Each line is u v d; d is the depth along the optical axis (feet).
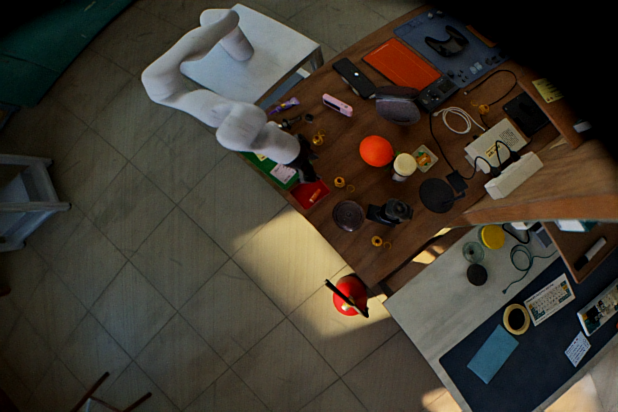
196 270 6.665
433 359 3.937
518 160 2.237
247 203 6.023
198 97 2.124
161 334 7.272
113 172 6.247
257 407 7.369
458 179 2.458
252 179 5.839
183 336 7.186
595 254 1.974
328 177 3.494
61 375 8.182
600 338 3.217
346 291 5.071
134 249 6.758
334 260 6.071
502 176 2.285
